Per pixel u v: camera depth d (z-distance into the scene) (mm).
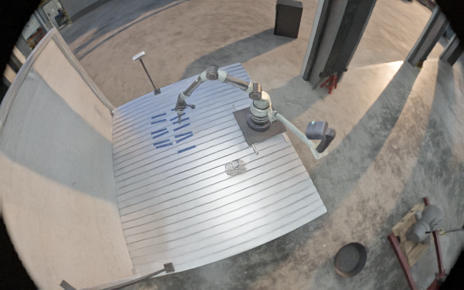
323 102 2315
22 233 268
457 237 1209
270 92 2400
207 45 2964
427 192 1644
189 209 1044
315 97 2354
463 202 1429
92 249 615
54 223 452
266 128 1195
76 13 5731
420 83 2623
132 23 3899
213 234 970
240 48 2877
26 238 276
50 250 365
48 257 337
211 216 1016
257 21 3361
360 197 1737
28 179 383
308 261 1495
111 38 3627
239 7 3776
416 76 2723
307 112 2244
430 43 2082
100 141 1086
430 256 1233
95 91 1128
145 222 997
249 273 1478
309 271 1446
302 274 1439
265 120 1144
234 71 1522
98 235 713
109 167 1111
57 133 639
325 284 1362
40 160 480
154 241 946
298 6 2410
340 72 2316
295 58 2737
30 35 5684
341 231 1597
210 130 1266
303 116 2218
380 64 2785
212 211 1029
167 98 1418
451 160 1800
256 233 966
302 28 3239
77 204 654
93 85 1073
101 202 870
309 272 1442
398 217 1572
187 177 1125
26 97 421
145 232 980
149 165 1165
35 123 479
